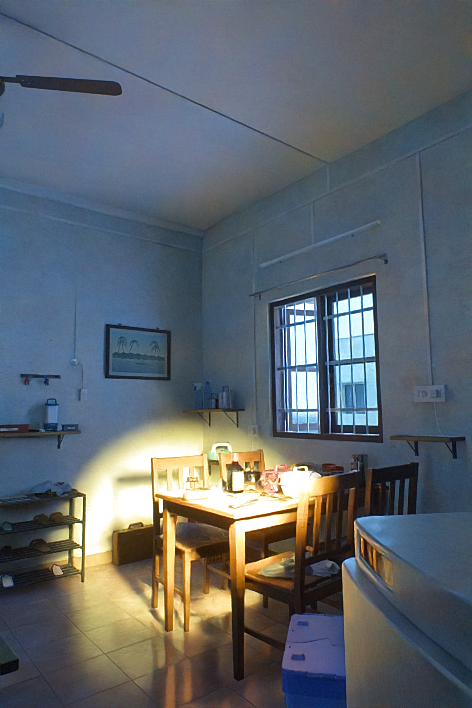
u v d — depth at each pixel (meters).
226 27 2.243
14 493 3.516
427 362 2.798
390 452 2.970
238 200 4.096
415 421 2.849
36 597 3.189
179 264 4.596
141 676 2.224
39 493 3.520
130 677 2.215
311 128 3.060
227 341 4.359
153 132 3.081
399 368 2.954
